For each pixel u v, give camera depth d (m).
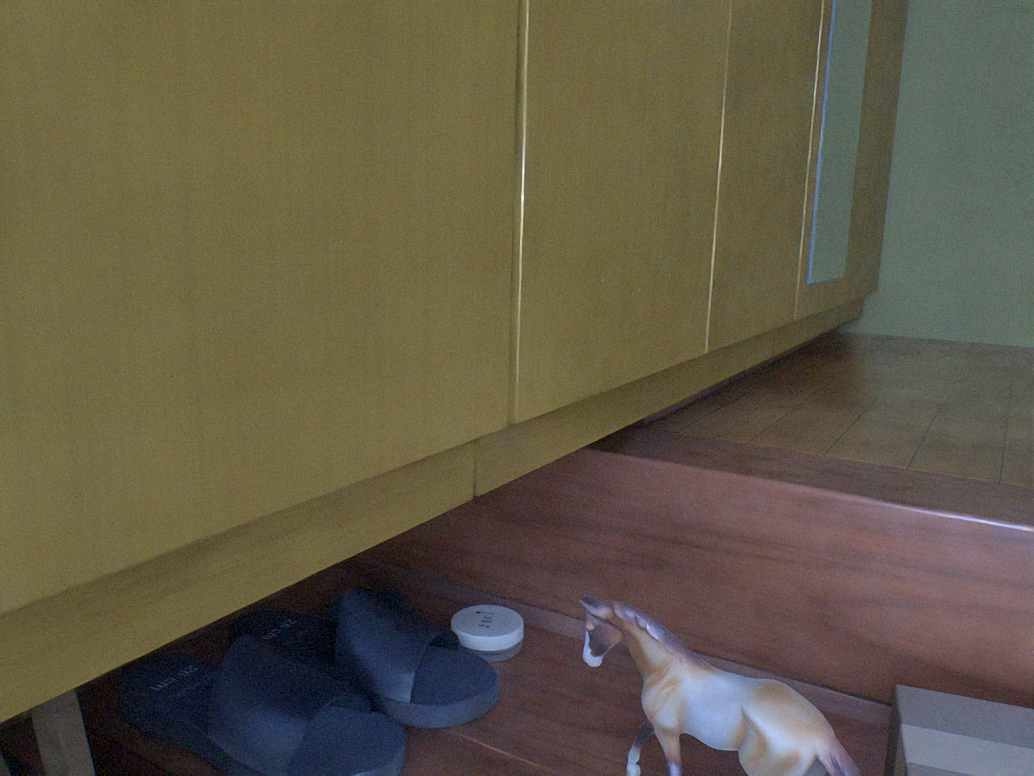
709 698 0.567
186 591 0.365
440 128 0.436
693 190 0.769
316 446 0.386
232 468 0.345
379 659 0.734
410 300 0.432
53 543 0.283
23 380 0.268
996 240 1.701
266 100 0.337
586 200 0.588
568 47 0.541
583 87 0.564
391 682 0.723
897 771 0.585
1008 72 1.649
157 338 0.308
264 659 0.672
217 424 0.336
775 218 1.025
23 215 0.262
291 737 0.624
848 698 0.751
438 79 0.430
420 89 0.419
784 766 0.531
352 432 0.406
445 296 0.458
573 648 0.861
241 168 0.331
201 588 0.372
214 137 0.318
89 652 0.329
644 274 0.694
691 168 0.758
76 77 0.271
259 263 0.344
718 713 0.556
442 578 0.961
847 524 0.729
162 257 0.305
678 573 0.815
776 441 0.895
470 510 0.926
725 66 0.809
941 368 1.404
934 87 1.715
